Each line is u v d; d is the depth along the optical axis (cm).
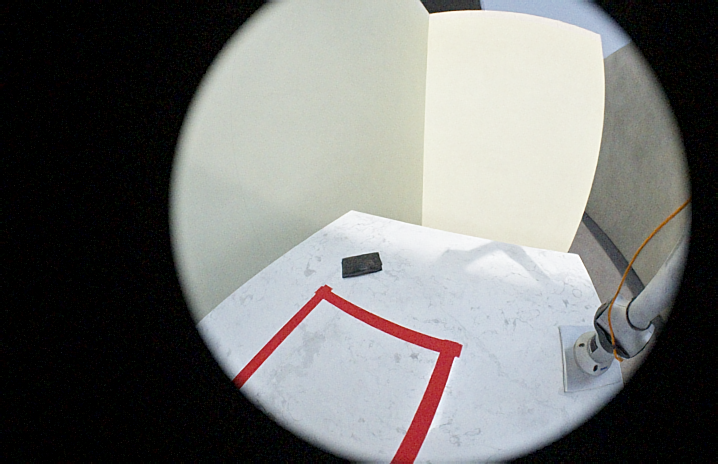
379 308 33.4
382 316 31.7
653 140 98.4
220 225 30.2
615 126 184.4
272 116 42.1
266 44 26.5
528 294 36.7
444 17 120.4
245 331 18.7
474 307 34.6
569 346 21.5
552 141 141.5
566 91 116.4
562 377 16.7
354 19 55.1
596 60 86.5
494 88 141.4
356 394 16.5
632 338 10.1
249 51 22.3
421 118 167.3
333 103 67.6
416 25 109.3
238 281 35.7
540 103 131.7
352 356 22.7
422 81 150.5
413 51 119.5
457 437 11.1
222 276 29.5
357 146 92.0
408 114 140.3
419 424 13.2
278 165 50.2
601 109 107.1
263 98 36.0
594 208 262.1
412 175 173.1
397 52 100.2
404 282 41.0
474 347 26.0
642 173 129.0
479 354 24.6
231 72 20.4
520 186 170.0
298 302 30.6
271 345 19.1
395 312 32.9
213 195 27.1
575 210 155.9
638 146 132.4
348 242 54.1
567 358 19.3
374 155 109.2
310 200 68.5
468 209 199.4
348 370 20.1
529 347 24.3
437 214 215.0
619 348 12.6
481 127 161.2
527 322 29.7
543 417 11.1
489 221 196.3
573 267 43.5
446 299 36.7
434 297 37.2
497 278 42.5
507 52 121.0
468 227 207.9
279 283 33.8
